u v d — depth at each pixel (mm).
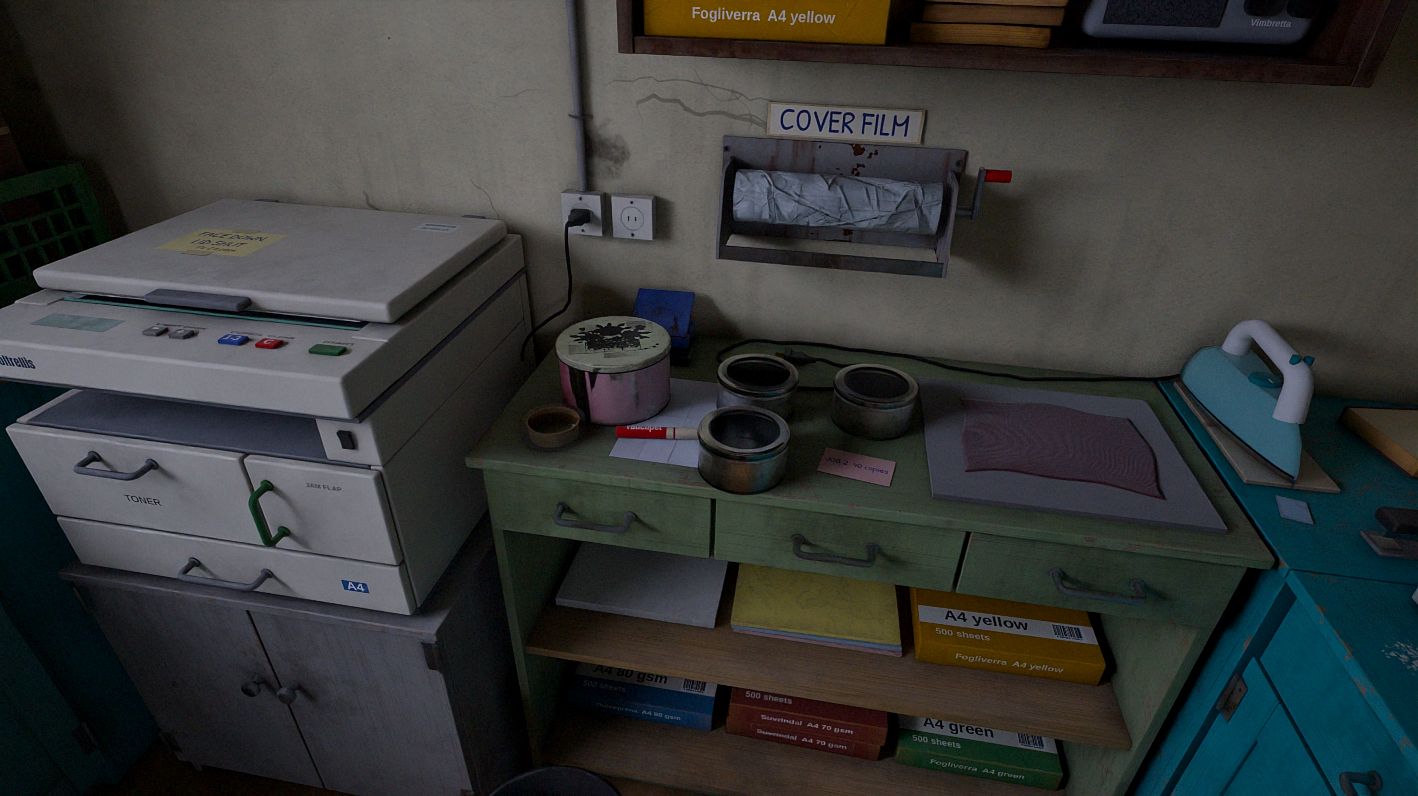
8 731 1207
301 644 1147
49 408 1058
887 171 1170
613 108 1200
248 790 1429
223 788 1431
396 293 976
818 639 1293
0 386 1153
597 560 1436
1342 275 1138
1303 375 1005
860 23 877
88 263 1042
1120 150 1103
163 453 985
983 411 1148
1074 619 1289
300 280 1006
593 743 1446
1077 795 1328
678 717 1466
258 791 1428
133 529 1082
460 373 1132
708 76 1150
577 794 1189
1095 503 960
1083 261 1195
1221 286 1177
